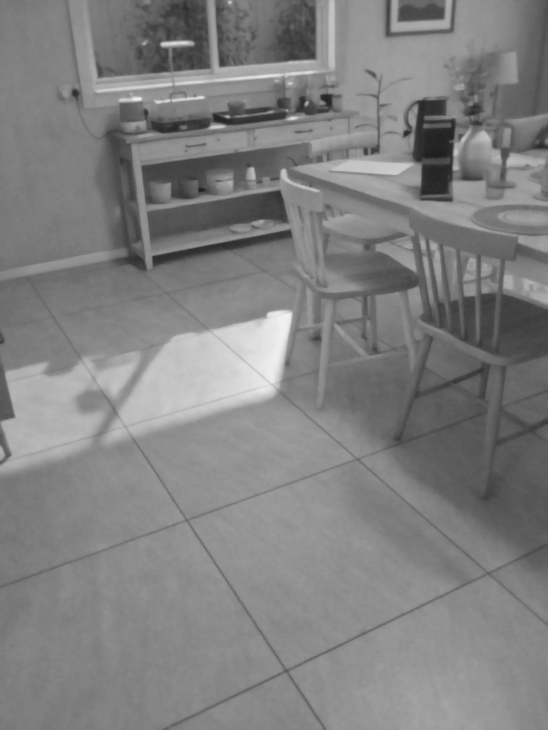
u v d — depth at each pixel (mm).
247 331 3200
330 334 2451
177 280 3857
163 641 1630
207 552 1898
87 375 2871
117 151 3961
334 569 1818
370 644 1598
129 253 4273
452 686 1489
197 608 1718
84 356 3034
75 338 3210
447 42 4765
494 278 3242
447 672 1521
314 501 2074
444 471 2180
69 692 1515
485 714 1427
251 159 4422
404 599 1716
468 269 3808
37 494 2160
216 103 4171
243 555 1880
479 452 2264
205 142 3890
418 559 1838
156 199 3951
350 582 1774
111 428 2491
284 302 3500
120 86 3955
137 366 2926
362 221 3136
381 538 1917
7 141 3713
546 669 1517
